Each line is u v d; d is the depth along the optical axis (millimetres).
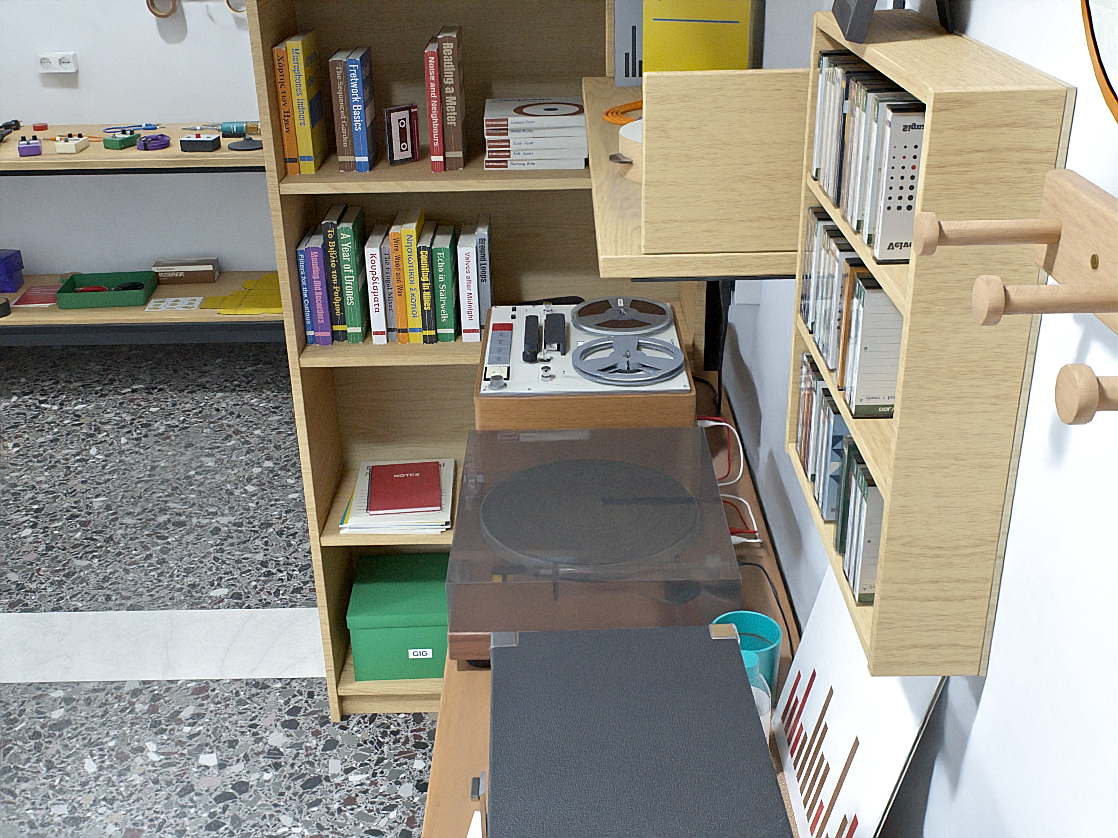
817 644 1307
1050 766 794
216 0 4360
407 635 2694
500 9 2415
